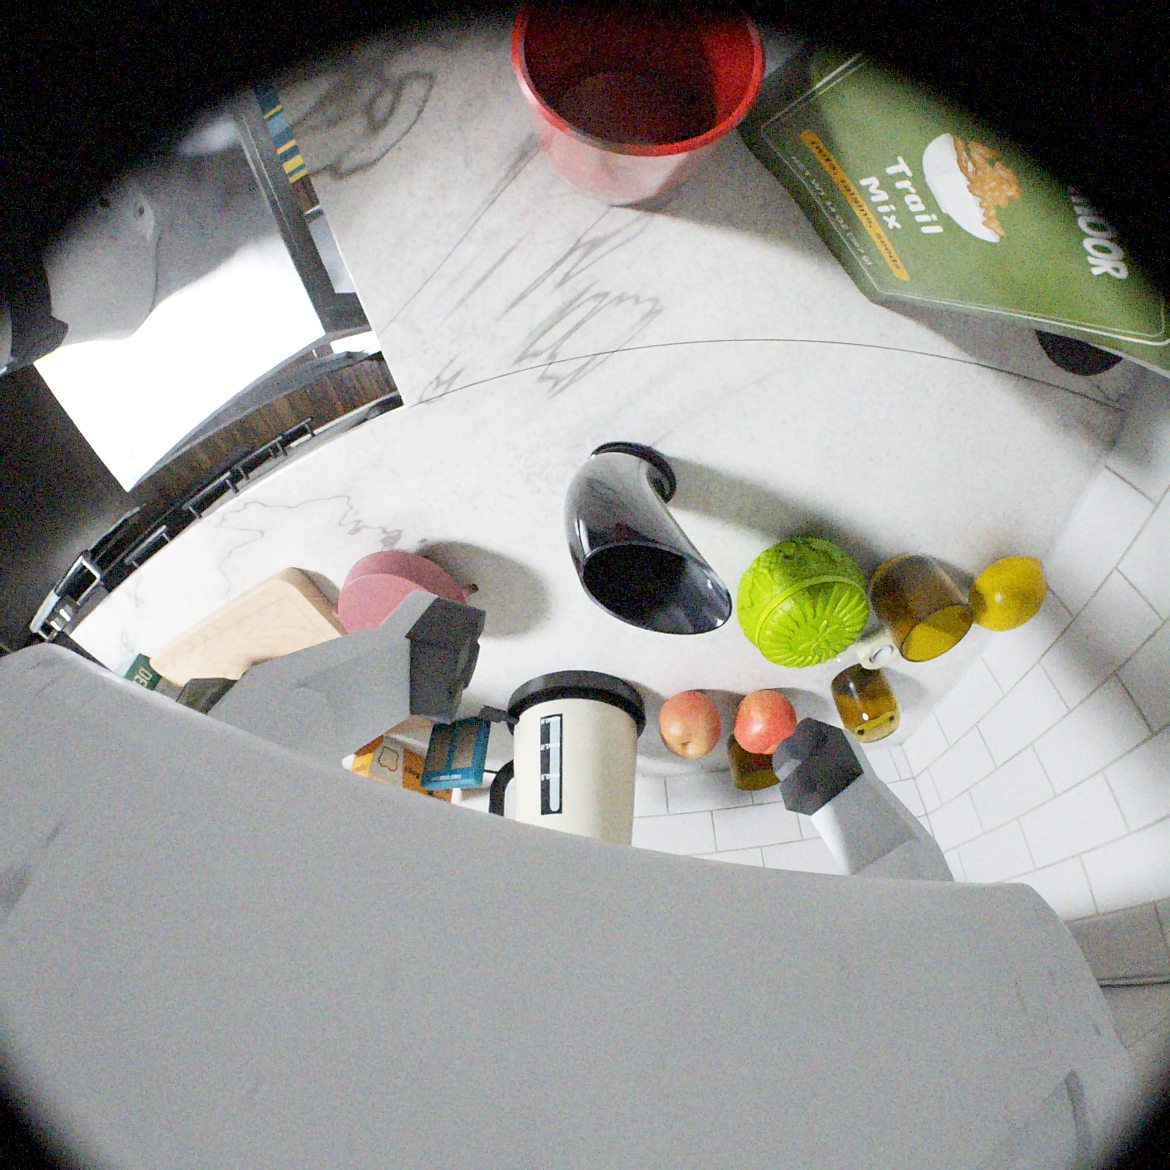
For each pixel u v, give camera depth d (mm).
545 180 95
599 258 133
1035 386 130
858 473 230
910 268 79
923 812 530
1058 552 232
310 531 270
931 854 57
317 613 322
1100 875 186
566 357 182
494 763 642
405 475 242
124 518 557
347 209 91
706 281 140
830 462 226
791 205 95
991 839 368
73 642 331
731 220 108
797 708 504
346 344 593
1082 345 84
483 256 128
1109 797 189
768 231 110
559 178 92
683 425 217
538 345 175
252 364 206
